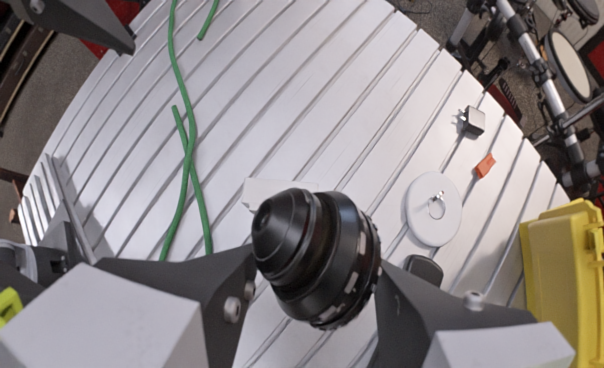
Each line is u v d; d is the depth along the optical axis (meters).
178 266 0.067
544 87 0.535
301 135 0.407
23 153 1.479
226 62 0.448
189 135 0.409
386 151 0.391
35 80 1.637
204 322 0.051
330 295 0.077
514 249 0.340
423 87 0.407
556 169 0.559
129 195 0.417
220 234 0.389
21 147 1.497
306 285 0.080
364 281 0.083
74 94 1.499
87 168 0.439
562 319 0.186
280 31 0.451
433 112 0.398
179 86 0.436
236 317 0.067
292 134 0.409
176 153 0.422
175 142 0.426
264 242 0.079
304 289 0.080
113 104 0.461
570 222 0.173
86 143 0.451
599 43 0.976
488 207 0.359
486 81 1.170
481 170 0.360
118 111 0.455
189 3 0.493
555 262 0.207
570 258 0.174
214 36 0.464
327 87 0.433
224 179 0.405
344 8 0.451
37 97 1.580
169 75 0.457
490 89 1.217
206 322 0.052
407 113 0.400
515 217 0.350
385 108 0.405
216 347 0.059
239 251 0.092
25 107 1.589
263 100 0.425
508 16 0.580
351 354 0.340
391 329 0.072
